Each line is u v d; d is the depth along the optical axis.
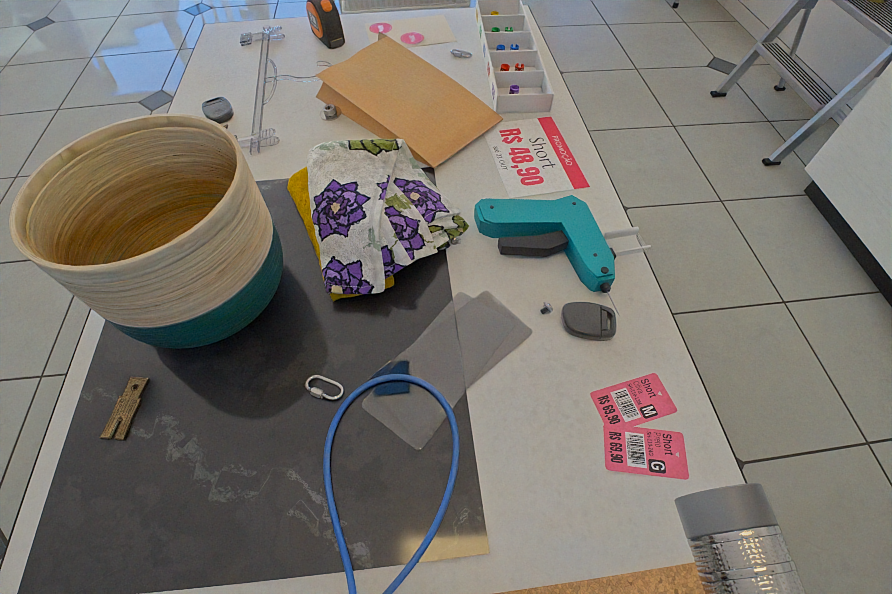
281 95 0.659
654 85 1.809
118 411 0.387
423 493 0.355
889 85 1.104
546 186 0.552
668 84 1.814
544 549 0.335
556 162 0.576
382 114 0.589
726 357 1.129
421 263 0.483
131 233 0.434
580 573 0.326
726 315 1.199
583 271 0.462
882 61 1.233
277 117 0.629
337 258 0.450
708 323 1.185
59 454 0.370
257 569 0.325
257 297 0.395
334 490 0.356
